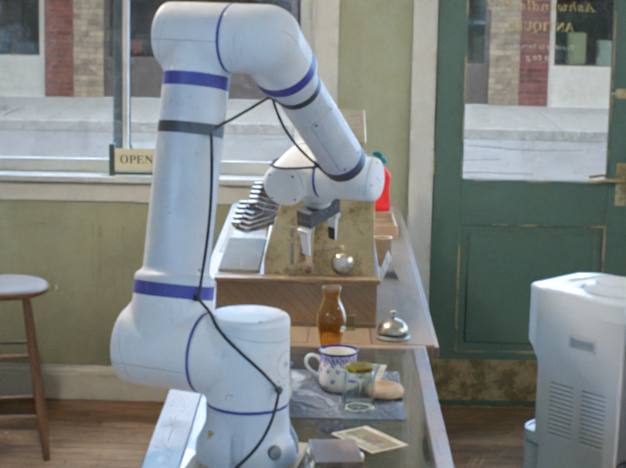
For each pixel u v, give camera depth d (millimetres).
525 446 4329
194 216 2754
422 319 3902
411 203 5986
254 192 3975
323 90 2915
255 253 4028
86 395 6159
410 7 5859
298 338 3681
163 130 2771
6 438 5634
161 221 2756
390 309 4007
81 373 6144
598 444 4097
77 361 6147
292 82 2789
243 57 2722
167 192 2753
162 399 6158
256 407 2678
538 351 4227
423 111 5916
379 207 5570
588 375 4096
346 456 2633
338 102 5933
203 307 2763
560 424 4193
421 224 6001
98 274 6077
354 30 5879
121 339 2760
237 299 3788
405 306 4046
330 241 3798
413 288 4271
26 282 5423
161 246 2752
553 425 4216
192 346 2702
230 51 2726
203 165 2760
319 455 2636
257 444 2644
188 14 2765
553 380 4195
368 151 4187
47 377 6147
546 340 4199
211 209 2738
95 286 6086
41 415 5367
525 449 4329
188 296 2739
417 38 5862
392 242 4965
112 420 5891
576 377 4130
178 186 2748
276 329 2672
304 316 3794
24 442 5593
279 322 2681
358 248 3800
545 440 4242
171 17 2775
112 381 6146
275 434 2704
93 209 6026
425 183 5970
